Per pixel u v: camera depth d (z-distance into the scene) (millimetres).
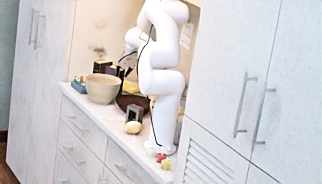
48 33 3574
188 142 2377
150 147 2670
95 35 3389
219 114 2210
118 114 3061
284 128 1927
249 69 2068
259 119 1964
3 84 4650
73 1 3282
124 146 2753
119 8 3401
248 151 2076
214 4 2228
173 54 2656
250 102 2065
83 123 3179
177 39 2687
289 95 1907
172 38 2671
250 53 2063
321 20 1789
